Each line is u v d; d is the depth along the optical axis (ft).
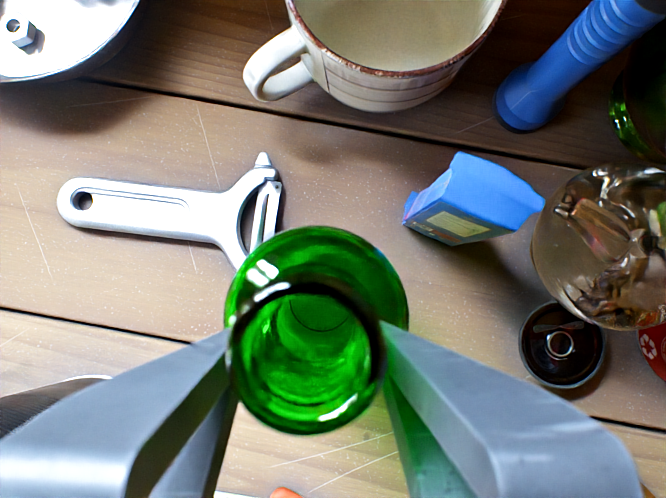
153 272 1.020
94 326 1.030
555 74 0.821
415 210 0.892
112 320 1.014
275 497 0.952
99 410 0.266
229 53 1.049
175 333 1.012
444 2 1.020
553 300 1.016
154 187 0.999
